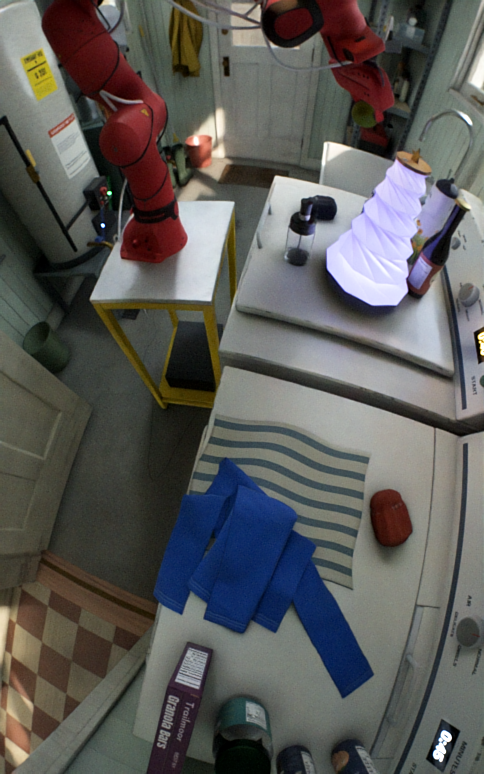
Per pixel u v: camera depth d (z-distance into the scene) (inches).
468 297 17.14
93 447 57.01
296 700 13.80
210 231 28.29
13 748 37.40
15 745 37.75
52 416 46.70
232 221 31.82
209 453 18.19
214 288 26.11
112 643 46.27
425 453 17.45
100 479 55.11
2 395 33.79
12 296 48.89
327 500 17.07
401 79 35.85
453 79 19.61
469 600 12.57
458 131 22.75
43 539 49.49
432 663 13.14
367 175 36.82
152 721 13.67
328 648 14.55
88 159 36.02
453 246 19.39
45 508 48.94
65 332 65.94
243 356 20.14
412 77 34.05
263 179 80.28
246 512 15.96
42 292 57.69
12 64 13.93
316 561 16.12
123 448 56.60
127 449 56.50
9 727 39.21
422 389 18.72
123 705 19.49
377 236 14.57
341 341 20.00
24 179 29.64
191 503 16.83
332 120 62.32
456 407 18.14
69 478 55.47
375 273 16.48
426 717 11.37
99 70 9.92
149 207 21.93
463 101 19.22
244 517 15.90
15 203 33.59
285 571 15.81
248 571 15.60
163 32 41.99
